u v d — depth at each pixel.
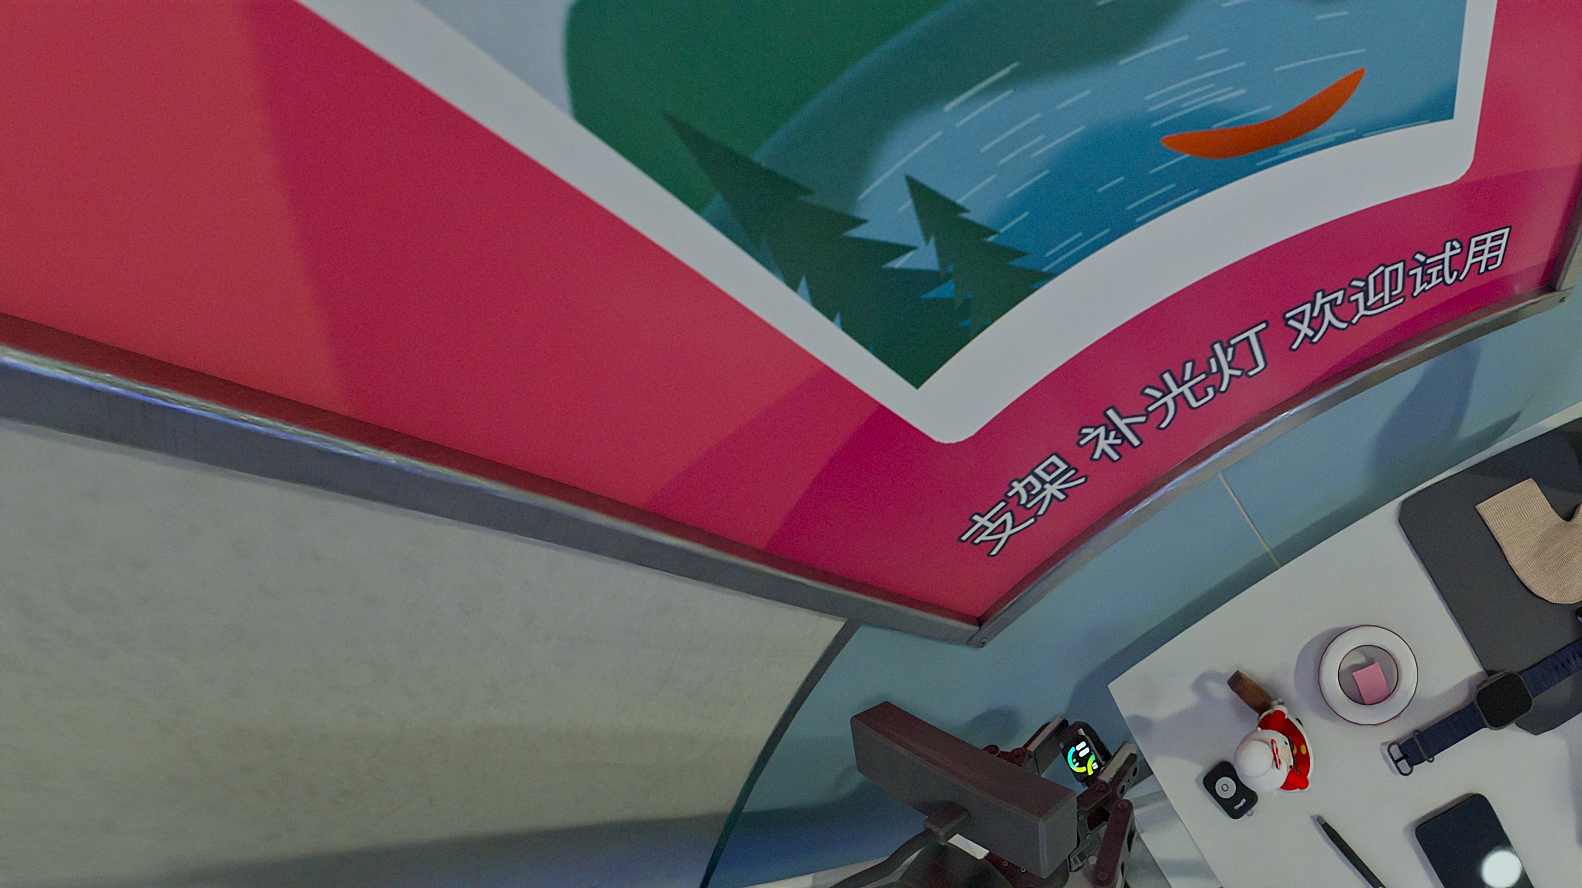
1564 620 0.459
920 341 0.122
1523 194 0.220
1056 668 0.463
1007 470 0.217
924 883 0.161
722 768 0.166
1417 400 0.418
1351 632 0.438
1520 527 0.463
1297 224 0.185
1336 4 0.076
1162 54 0.075
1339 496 0.516
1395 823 0.447
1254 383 0.281
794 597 0.147
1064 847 0.178
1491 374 0.438
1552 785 0.450
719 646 0.124
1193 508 0.378
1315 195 0.173
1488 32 0.101
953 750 0.171
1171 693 0.457
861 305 0.088
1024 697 0.467
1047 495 0.255
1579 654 0.454
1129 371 0.215
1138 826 1.155
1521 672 0.455
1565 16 0.092
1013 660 0.393
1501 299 0.321
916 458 0.166
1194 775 0.450
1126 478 0.290
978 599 0.286
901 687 0.299
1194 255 0.174
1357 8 0.080
